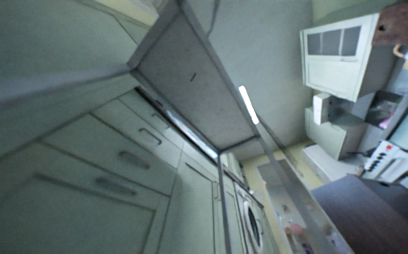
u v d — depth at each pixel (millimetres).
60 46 361
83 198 259
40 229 193
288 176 4765
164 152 563
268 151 619
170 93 569
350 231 626
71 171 258
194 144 877
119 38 668
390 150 789
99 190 287
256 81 1961
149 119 577
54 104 288
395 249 476
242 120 672
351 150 1722
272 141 3020
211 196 760
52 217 210
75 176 260
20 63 263
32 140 227
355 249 590
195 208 575
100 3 643
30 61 281
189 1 1327
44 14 357
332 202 738
